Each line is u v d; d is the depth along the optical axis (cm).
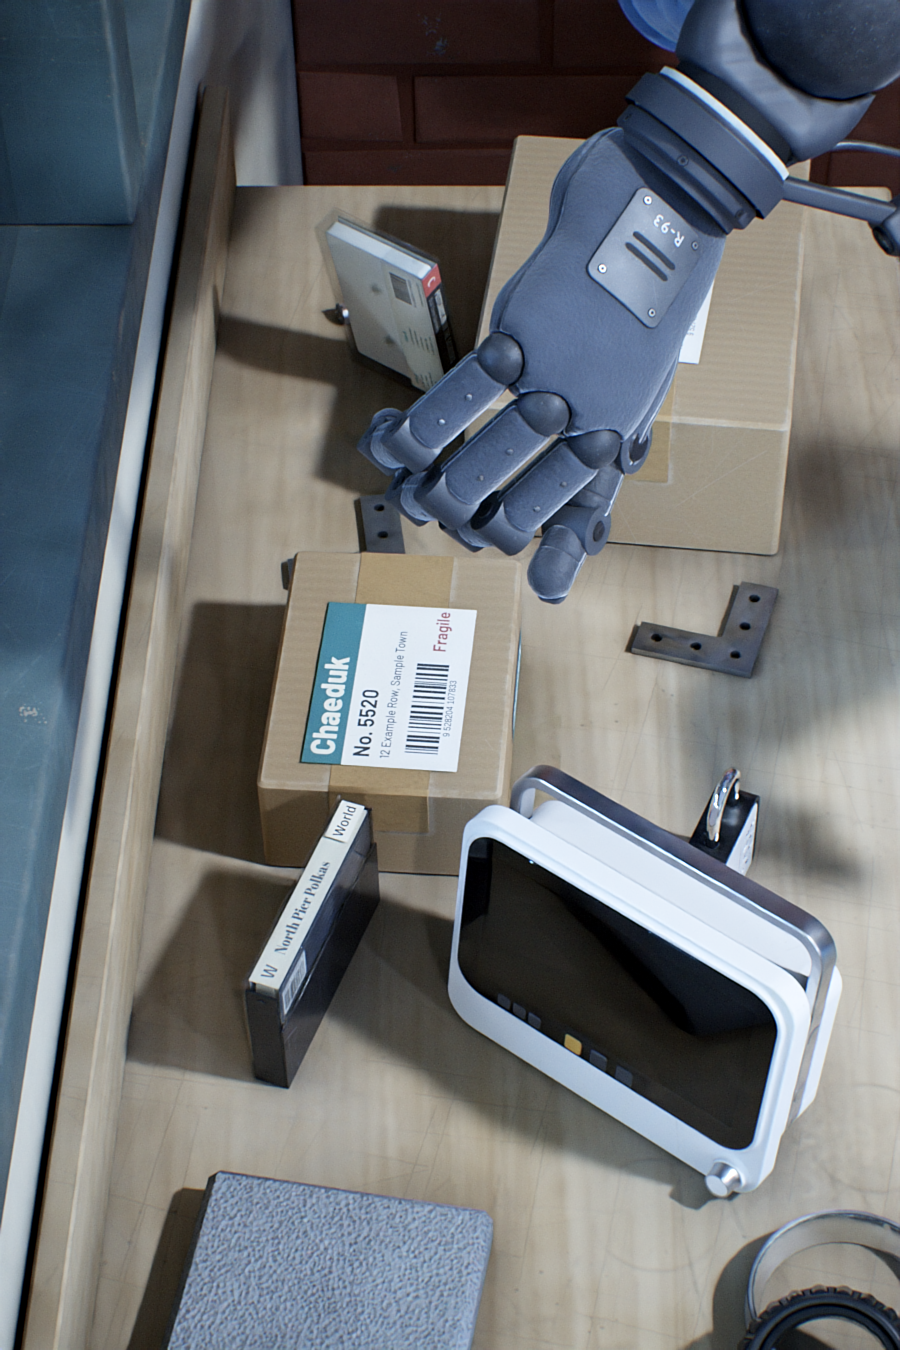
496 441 95.6
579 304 94.8
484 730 125.2
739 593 138.3
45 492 116.7
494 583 131.4
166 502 134.1
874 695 134.1
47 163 125.9
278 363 151.3
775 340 138.1
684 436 135.1
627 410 96.0
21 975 101.2
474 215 159.5
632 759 131.7
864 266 155.8
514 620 129.8
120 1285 113.2
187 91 152.8
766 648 136.3
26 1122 106.8
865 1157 116.6
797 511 142.7
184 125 151.7
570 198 95.8
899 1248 112.8
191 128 154.7
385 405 148.8
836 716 133.2
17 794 105.6
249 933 125.2
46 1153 111.3
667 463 136.6
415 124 223.8
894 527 141.8
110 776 122.5
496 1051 120.6
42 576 113.4
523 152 148.8
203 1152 117.5
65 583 113.1
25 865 103.3
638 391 96.1
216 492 144.6
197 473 144.4
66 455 118.2
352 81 220.6
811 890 126.2
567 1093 119.1
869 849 127.7
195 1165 117.0
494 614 130.0
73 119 124.0
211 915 126.0
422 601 130.6
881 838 128.2
